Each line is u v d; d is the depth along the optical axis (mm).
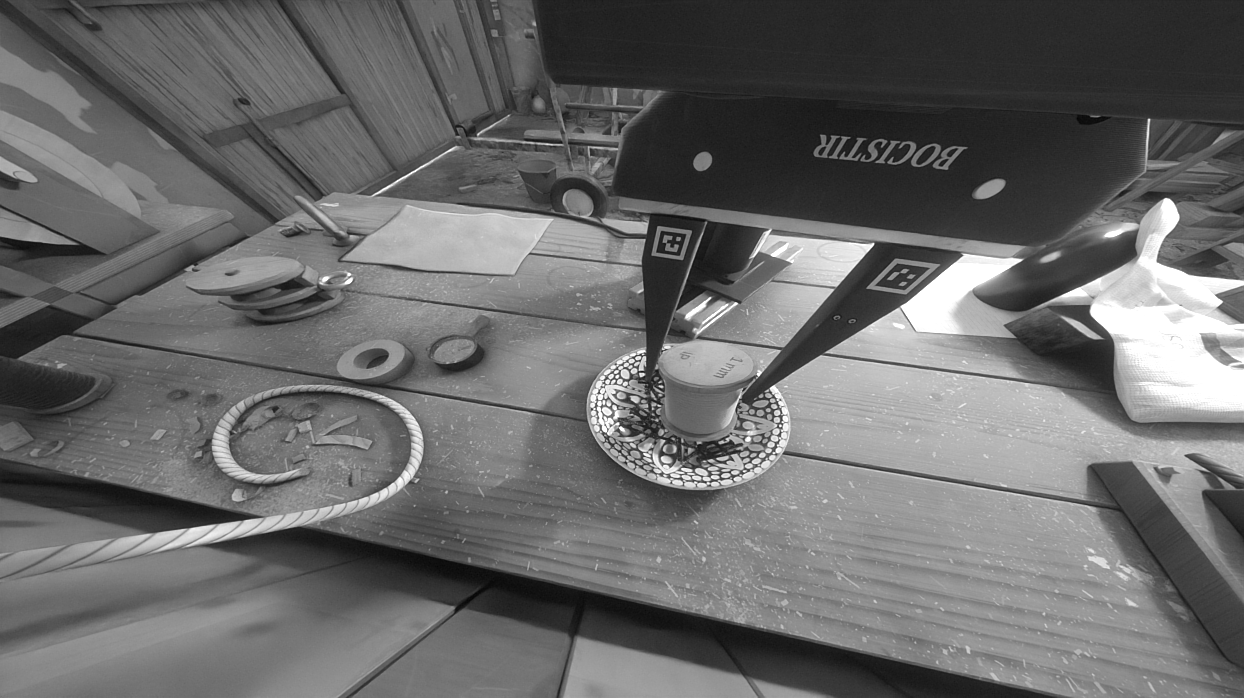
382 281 428
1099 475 267
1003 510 251
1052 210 77
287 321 378
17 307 424
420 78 2451
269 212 1748
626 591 216
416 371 332
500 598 256
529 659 180
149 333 364
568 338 364
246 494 254
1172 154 2743
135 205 512
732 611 210
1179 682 190
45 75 1119
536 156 2858
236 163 1595
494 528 240
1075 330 323
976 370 340
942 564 228
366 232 507
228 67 1488
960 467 272
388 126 2303
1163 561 226
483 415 301
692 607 211
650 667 196
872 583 220
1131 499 247
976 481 265
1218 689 189
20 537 209
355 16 1937
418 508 248
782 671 224
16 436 280
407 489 257
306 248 477
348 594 216
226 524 130
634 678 182
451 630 195
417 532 238
